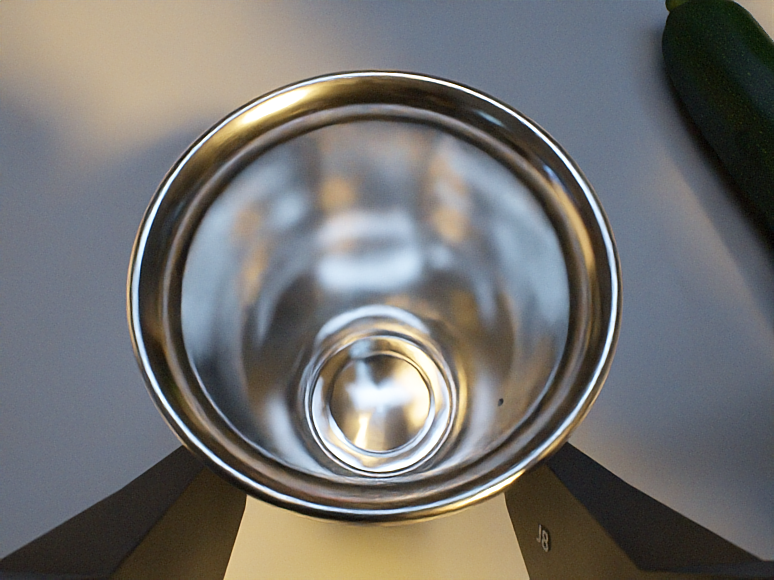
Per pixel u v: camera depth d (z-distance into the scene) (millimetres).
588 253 90
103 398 181
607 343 83
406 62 230
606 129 218
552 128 218
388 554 165
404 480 80
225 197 102
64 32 237
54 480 171
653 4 243
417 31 236
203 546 95
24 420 178
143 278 87
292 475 79
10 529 166
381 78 100
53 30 238
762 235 202
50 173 211
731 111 188
